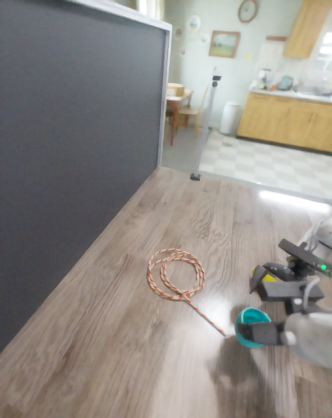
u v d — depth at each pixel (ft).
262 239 2.816
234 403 1.473
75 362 1.592
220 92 13.990
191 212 3.168
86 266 2.274
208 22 12.111
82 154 1.892
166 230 2.816
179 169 9.718
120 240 2.611
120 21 1.897
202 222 3.003
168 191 3.584
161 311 1.948
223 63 13.011
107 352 1.658
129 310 1.933
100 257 2.382
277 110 11.940
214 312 1.978
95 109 1.896
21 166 1.341
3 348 1.615
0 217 1.298
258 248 2.679
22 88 1.211
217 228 2.925
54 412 1.371
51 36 1.296
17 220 1.422
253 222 3.089
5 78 1.111
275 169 10.508
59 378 1.510
